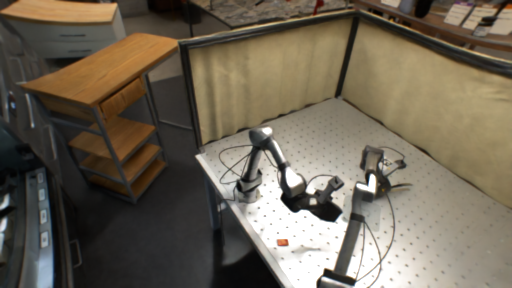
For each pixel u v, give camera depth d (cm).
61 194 185.6
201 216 221.4
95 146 206.9
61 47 284.2
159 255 195.9
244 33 131.4
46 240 146.1
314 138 172.2
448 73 140.6
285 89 177.7
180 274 186.8
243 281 185.6
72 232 182.7
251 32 133.2
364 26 173.1
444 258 116.5
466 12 181.0
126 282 180.5
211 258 196.3
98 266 187.2
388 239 122.4
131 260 191.8
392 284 107.5
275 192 138.8
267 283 185.4
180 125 302.3
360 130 180.4
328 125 182.9
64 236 161.7
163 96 348.0
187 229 212.3
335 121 186.6
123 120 231.7
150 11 596.9
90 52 294.6
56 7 296.0
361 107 197.2
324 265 112.4
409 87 160.8
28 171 181.0
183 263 192.6
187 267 190.7
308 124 182.7
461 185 148.4
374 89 182.5
